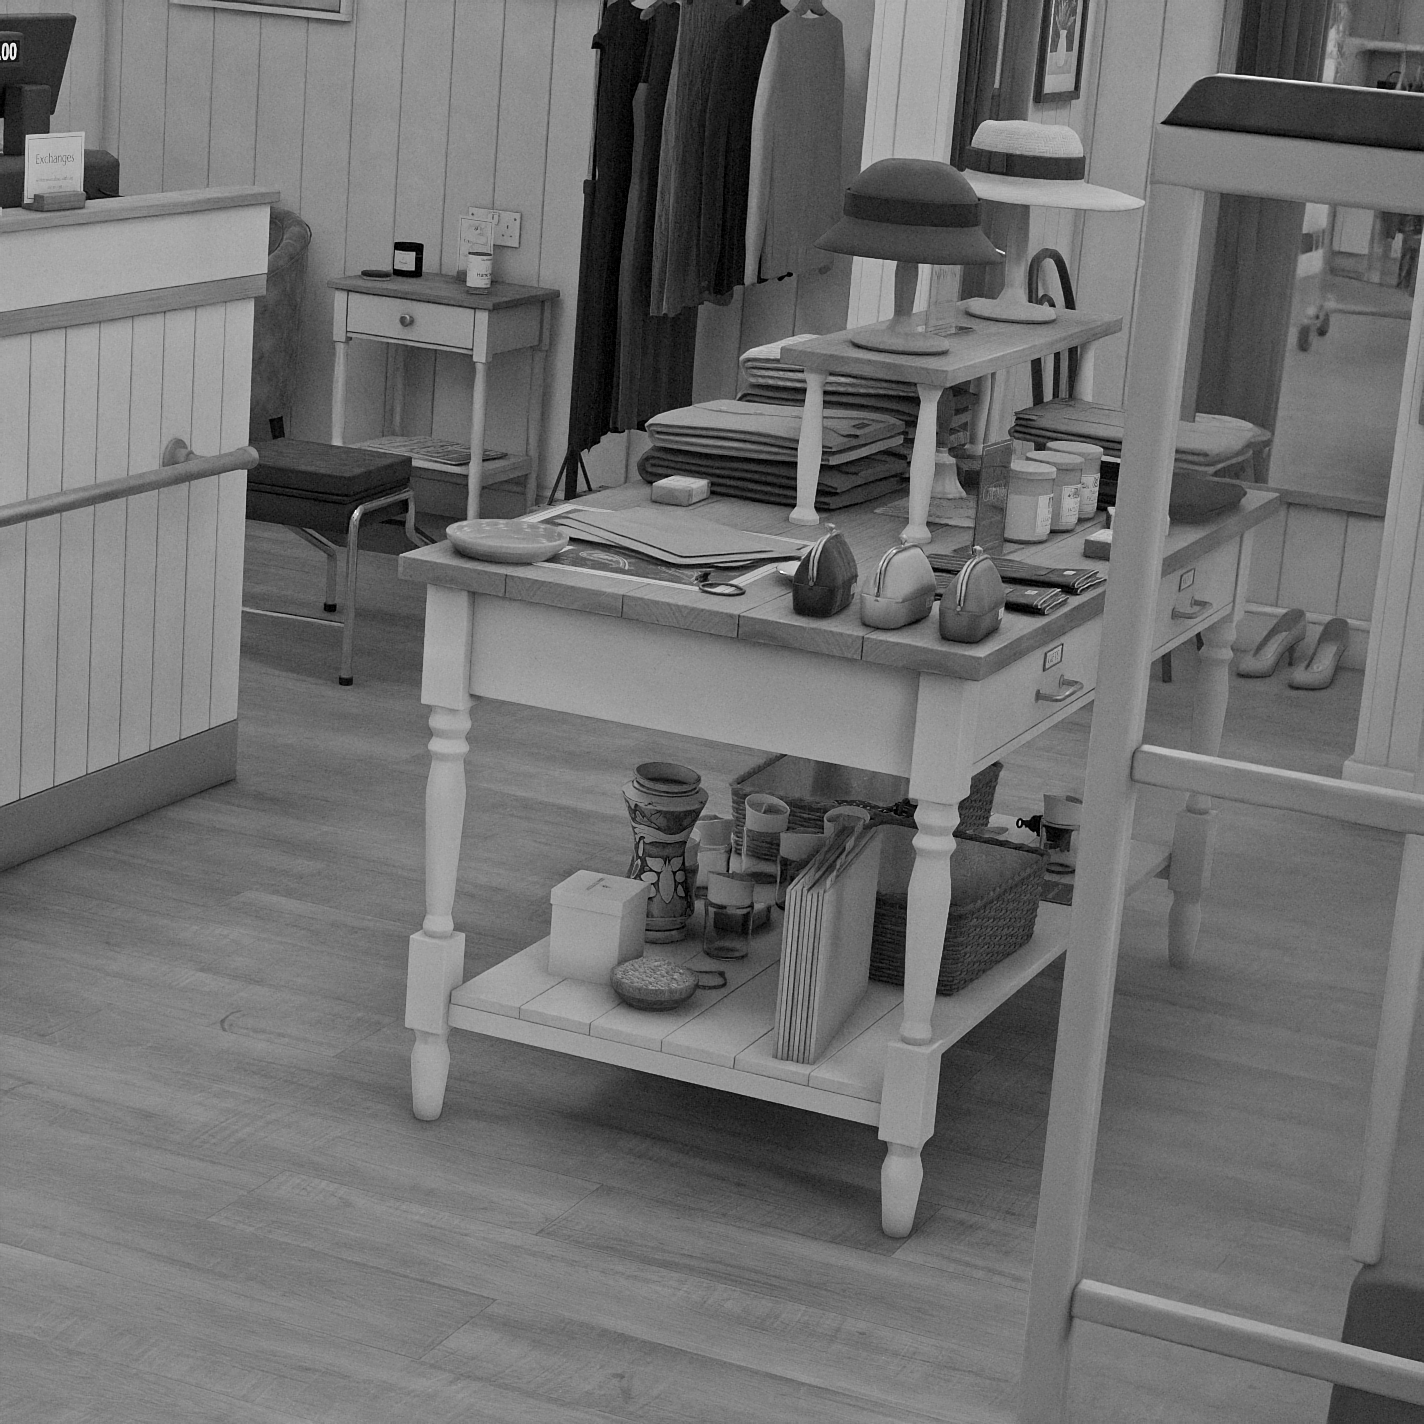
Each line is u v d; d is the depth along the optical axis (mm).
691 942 4628
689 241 7594
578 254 8112
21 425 5143
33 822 5359
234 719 5896
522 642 4205
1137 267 7538
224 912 5190
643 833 4577
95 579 5407
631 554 4302
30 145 5051
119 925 5090
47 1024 4650
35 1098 4379
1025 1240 4173
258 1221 4047
